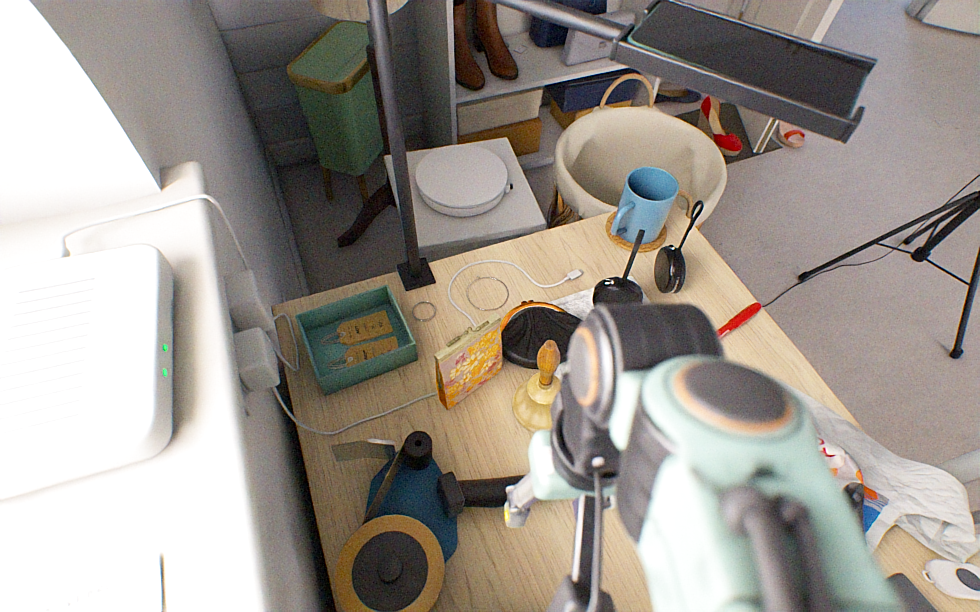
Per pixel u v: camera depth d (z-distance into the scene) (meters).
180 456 0.347
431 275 0.828
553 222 1.425
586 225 0.908
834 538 0.124
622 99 2.080
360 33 1.681
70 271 0.391
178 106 0.675
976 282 1.546
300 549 0.581
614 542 0.621
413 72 1.978
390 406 0.707
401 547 0.556
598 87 1.991
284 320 0.779
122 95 0.458
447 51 1.583
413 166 1.245
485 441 0.684
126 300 0.378
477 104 1.832
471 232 1.134
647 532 0.155
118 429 0.325
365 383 0.725
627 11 1.797
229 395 0.373
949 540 0.630
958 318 1.752
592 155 1.495
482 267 0.848
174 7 0.905
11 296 0.377
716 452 0.139
